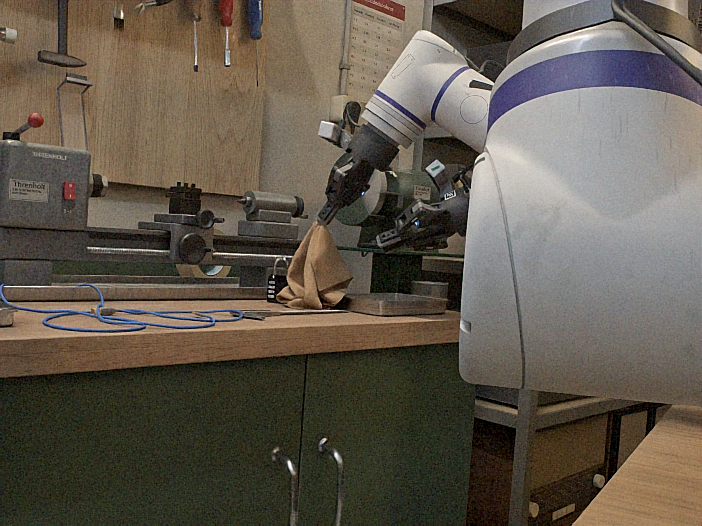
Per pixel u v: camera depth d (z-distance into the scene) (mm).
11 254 1038
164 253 1189
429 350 1165
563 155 433
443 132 2037
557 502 2061
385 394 1100
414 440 1156
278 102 1758
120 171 1466
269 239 1356
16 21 1305
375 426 1089
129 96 1467
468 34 2252
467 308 425
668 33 460
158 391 829
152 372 822
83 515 776
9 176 1006
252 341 887
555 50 460
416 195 1698
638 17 457
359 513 1079
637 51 440
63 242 1090
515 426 1846
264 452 944
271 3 1722
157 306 1057
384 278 1732
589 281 406
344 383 1037
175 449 850
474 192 436
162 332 801
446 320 1152
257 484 940
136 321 854
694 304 396
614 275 403
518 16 2184
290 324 950
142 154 1497
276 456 950
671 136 426
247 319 973
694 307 396
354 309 1169
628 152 421
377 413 1090
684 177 421
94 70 1413
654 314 401
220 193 1636
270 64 1733
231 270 1677
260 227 1346
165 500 846
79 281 1279
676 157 423
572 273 408
